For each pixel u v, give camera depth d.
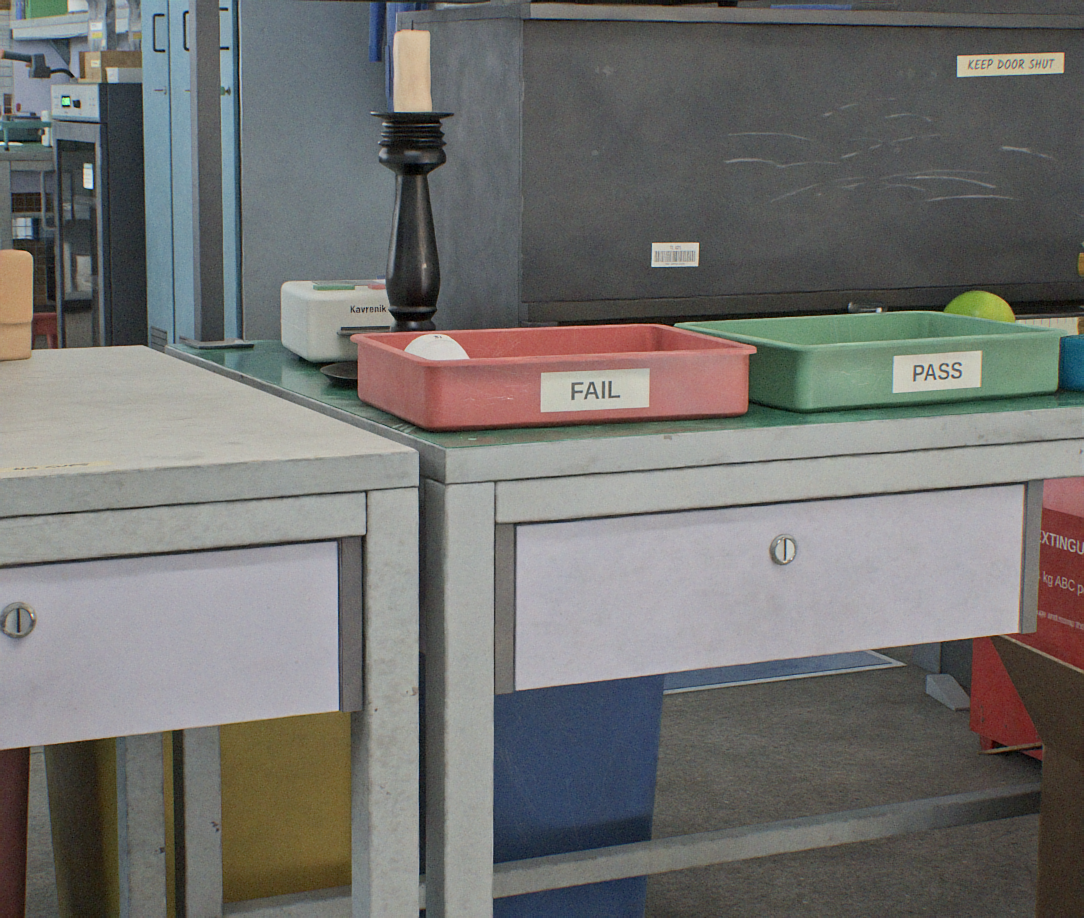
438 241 2.273
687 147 2.152
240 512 1.587
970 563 1.864
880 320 2.071
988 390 1.902
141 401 1.876
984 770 3.458
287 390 1.958
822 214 2.225
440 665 1.678
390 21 5.950
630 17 2.092
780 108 2.188
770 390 1.852
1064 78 2.322
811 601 1.804
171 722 1.595
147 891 2.325
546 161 2.093
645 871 2.578
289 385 1.981
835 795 3.332
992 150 2.298
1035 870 3.017
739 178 2.181
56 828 2.731
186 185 6.391
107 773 2.476
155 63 6.596
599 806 2.737
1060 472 1.881
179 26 6.358
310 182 6.069
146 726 1.587
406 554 1.644
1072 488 3.297
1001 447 1.852
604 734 2.720
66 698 1.560
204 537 1.579
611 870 2.559
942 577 1.854
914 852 3.086
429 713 1.704
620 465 1.706
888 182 2.252
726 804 3.288
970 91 2.276
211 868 2.351
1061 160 2.335
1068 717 2.550
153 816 2.316
